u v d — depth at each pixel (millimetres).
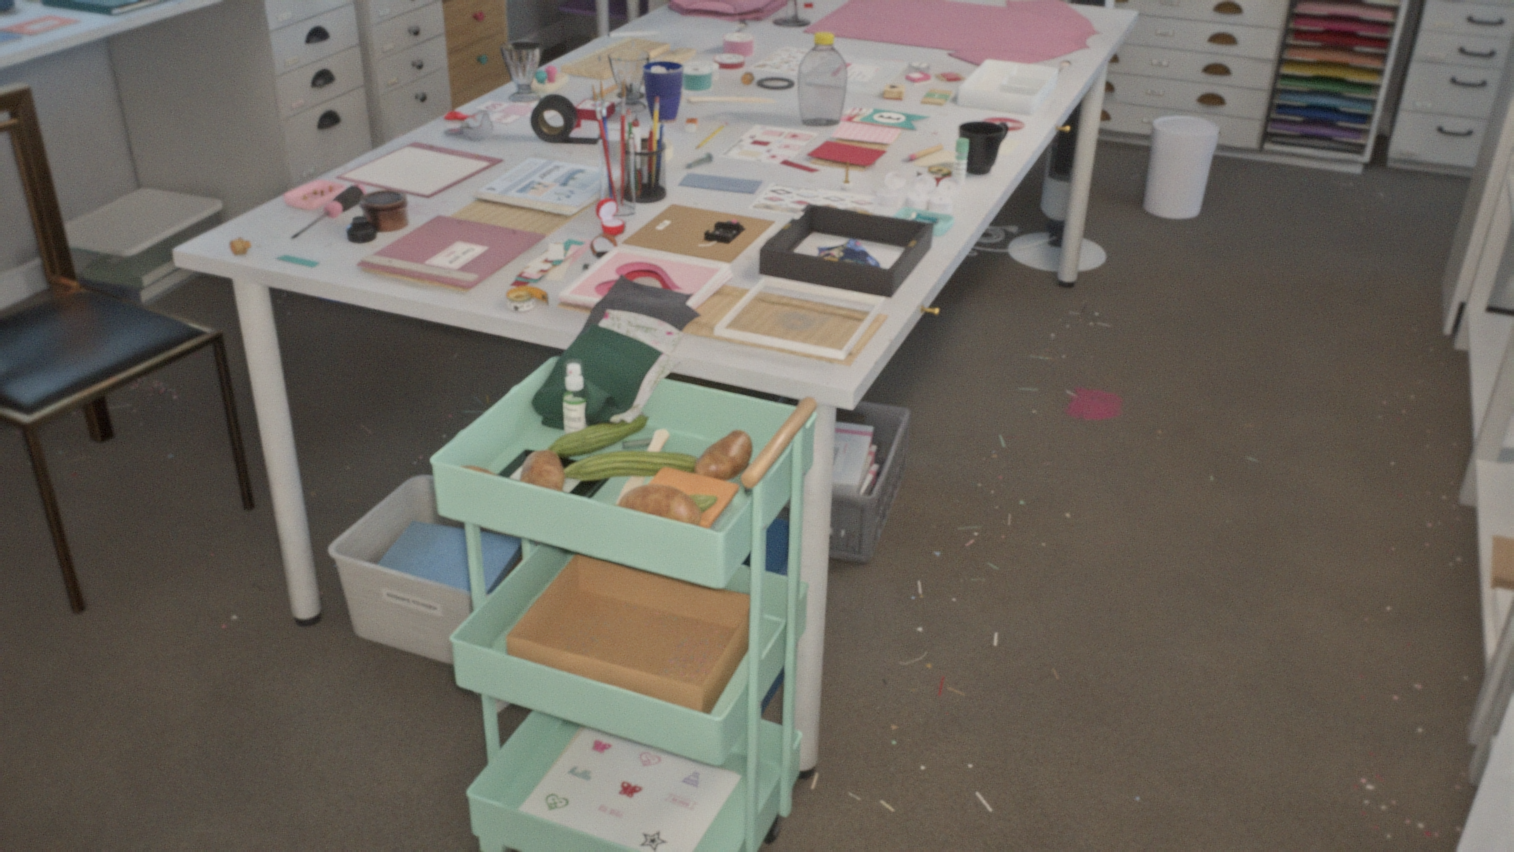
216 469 3278
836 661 2706
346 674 2654
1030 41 3589
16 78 3910
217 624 2780
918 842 2310
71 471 3262
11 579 2900
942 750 2498
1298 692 2649
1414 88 5014
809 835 2320
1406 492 3263
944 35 3631
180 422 3464
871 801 2388
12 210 3984
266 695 2601
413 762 2455
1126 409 3587
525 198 2540
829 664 2698
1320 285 4273
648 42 3482
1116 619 2833
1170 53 5144
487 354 3803
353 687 2623
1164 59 5161
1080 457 3378
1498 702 2361
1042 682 2662
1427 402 3641
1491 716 2390
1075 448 3414
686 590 2126
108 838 2298
